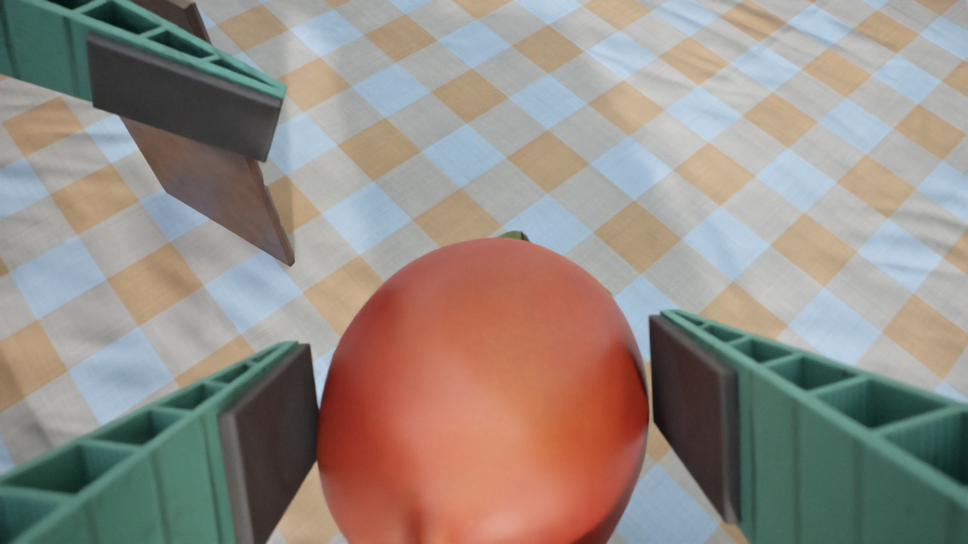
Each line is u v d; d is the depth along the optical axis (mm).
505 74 320
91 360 230
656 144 300
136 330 237
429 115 302
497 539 77
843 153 304
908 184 296
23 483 54
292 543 201
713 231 275
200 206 258
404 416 80
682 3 359
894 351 249
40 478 56
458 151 291
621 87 320
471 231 268
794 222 280
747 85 326
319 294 249
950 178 299
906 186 295
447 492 76
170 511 59
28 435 214
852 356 247
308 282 251
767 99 321
